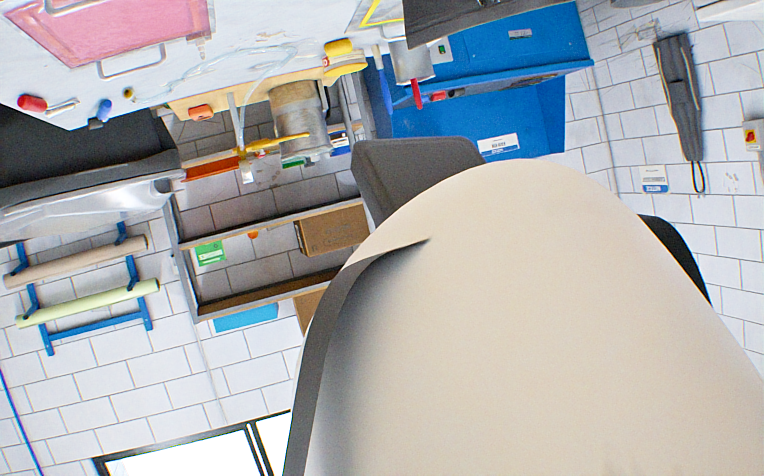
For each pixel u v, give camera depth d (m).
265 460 3.642
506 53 3.031
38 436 3.155
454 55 2.962
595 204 0.054
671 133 3.404
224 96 1.625
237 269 3.462
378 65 1.432
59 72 0.860
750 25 2.477
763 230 2.803
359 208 3.245
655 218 0.065
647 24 3.286
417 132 3.665
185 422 3.431
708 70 2.905
